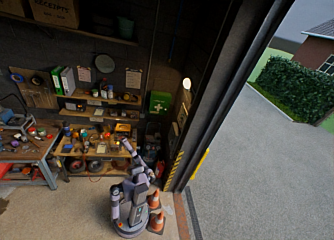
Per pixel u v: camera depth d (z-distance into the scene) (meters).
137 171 1.535
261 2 1.056
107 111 2.320
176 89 2.366
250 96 7.683
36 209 2.128
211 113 1.664
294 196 3.360
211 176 3.256
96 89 2.024
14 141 1.837
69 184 2.467
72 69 1.944
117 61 1.963
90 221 2.153
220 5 1.313
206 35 1.530
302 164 4.315
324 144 5.522
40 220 2.048
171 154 2.270
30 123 2.199
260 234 2.564
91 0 1.546
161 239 2.181
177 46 1.953
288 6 1.079
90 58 1.891
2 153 1.783
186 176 2.530
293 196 3.353
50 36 1.648
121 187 1.621
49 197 2.268
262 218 2.789
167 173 2.540
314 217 3.075
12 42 1.682
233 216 2.689
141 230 2.040
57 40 1.726
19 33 1.640
